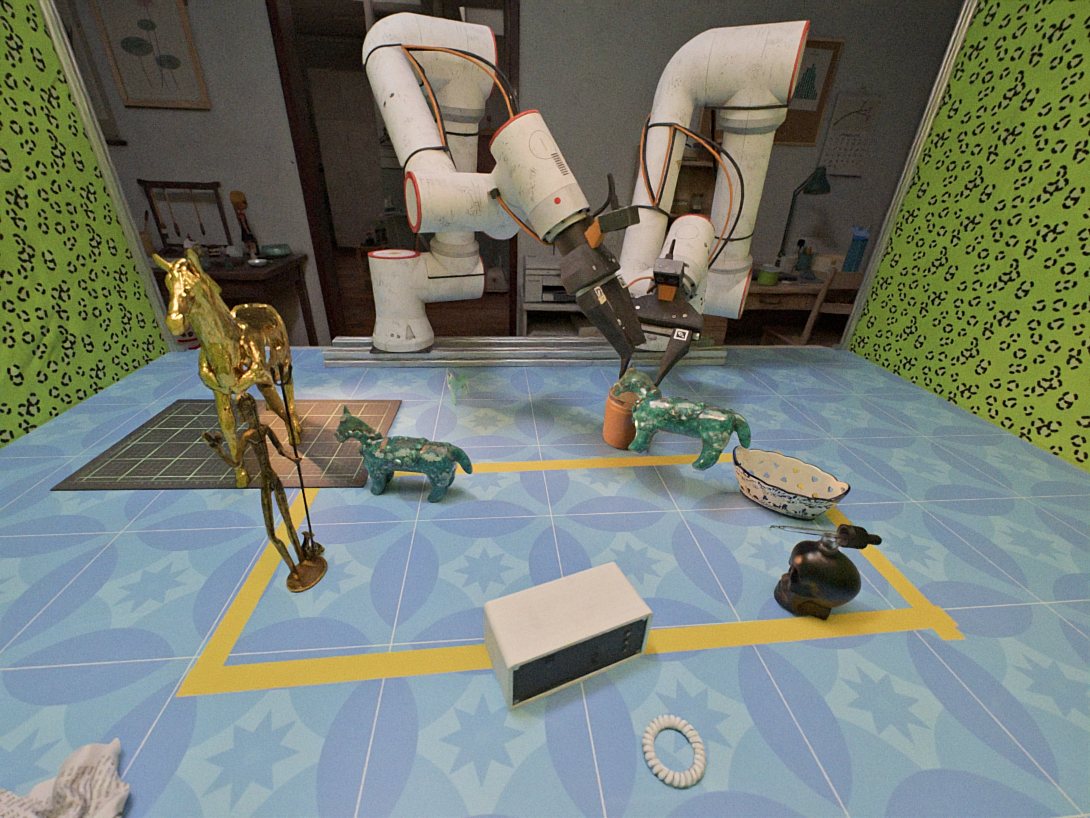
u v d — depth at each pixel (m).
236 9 2.116
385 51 0.751
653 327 0.732
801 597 0.503
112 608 0.503
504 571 0.566
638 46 2.287
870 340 1.265
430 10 5.114
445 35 0.805
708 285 1.039
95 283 0.953
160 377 1.031
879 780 0.381
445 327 3.967
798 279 2.459
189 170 2.404
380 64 0.741
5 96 0.781
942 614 0.530
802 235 2.787
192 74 2.208
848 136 2.534
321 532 0.616
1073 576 0.589
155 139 2.330
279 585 0.537
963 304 1.014
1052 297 0.853
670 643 0.486
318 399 0.952
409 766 0.380
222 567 0.558
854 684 0.453
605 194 2.600
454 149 0.926
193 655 0.458
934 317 1.081
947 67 1.023
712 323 2.371
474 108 0.886
